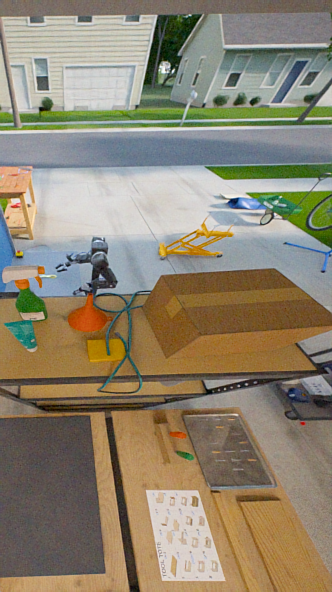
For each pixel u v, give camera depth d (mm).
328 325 385
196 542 703
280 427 1697
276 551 677
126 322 591
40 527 791
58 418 1039
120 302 643
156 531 720
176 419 951
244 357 516
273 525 715
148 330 572
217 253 3144
